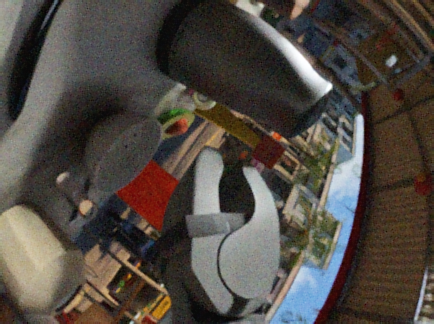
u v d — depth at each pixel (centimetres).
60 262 11.0
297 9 19.2
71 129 14.9
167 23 15.4
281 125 19.7
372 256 106.7
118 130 15.5
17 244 8.2
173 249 10.4
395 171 137.3
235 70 16.8
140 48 16.0
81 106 14.4
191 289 8.0
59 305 10.5
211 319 8.5
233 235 9.6
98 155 14.8
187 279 8.4
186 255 8.2
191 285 8.0
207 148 14.5
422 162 102.9
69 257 12.5
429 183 73.3
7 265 6.3
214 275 7.5
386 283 75.7
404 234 89.2
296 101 15.8
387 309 58.3
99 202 31.0
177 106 36.0
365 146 194.5
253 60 15.9
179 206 11.8
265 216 11.8
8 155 8.2
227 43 15.3
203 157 13.1
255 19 15.5
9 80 5.4
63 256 11.7
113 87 16.9
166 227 13.7
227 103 21.5
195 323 7.1
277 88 16.5
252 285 8.0
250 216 11.6
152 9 12.8
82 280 13.2
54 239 12.2
